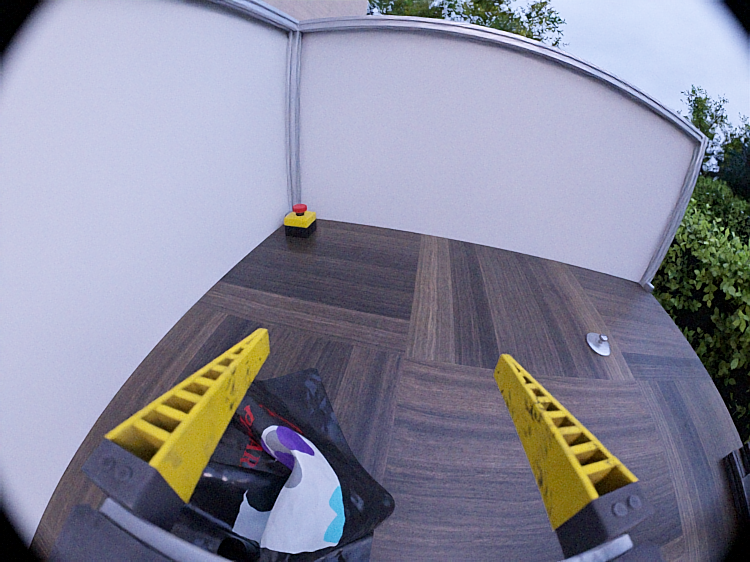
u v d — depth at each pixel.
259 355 0.098
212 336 0.385
